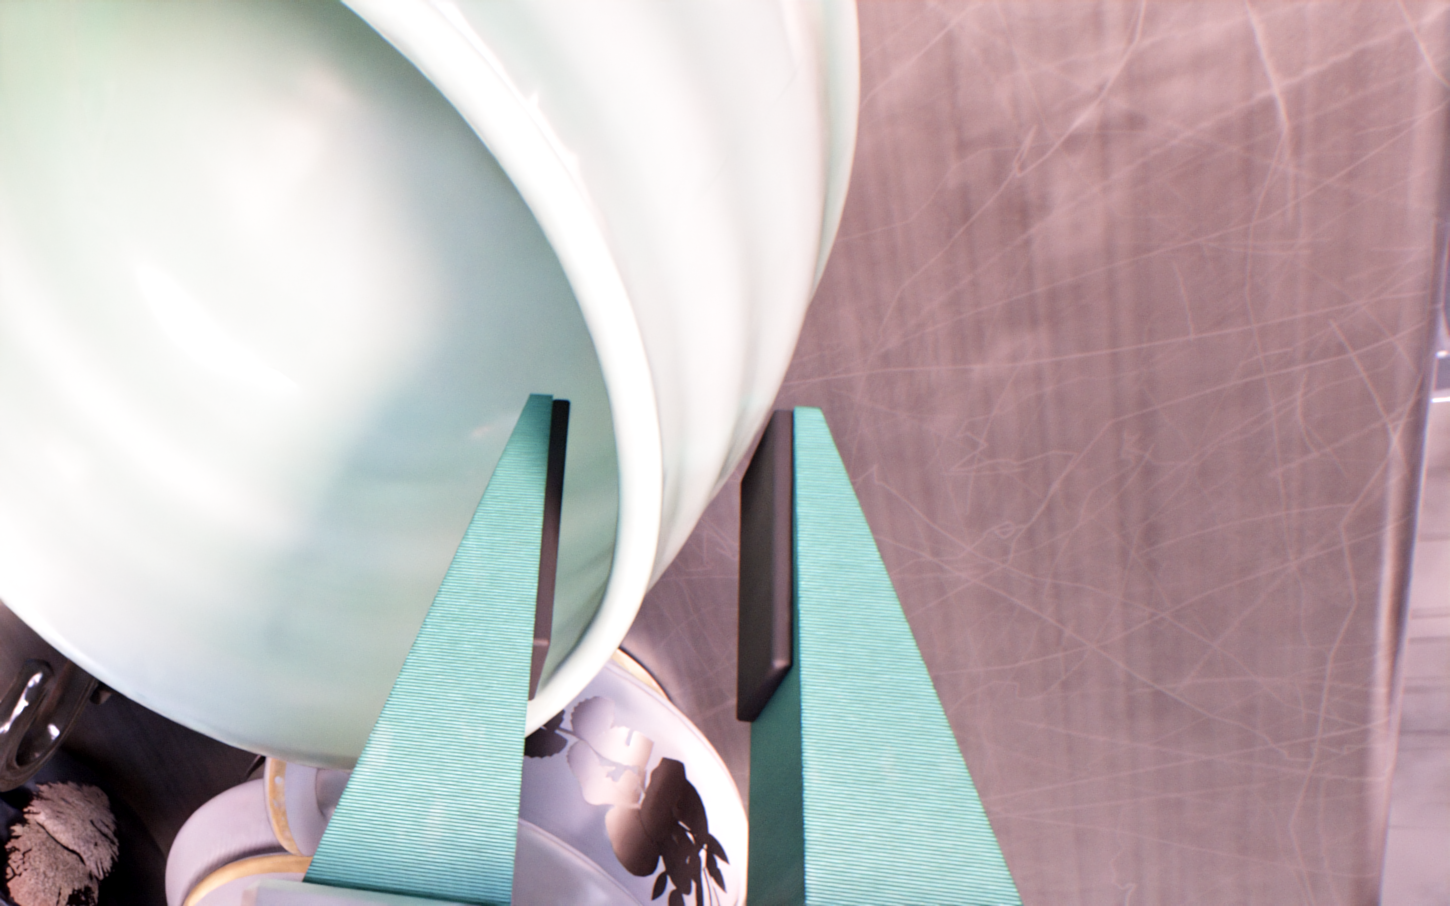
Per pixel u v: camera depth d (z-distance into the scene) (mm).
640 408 95
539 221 86
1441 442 252
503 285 169
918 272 183
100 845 338
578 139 85
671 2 90
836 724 112
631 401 94
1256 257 163
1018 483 197
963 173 172
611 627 118
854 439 205
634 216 89
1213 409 177
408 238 172
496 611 122
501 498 127
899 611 116
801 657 115
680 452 104
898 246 182
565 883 193
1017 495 198
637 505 102
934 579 215
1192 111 156
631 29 87
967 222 176
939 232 178
